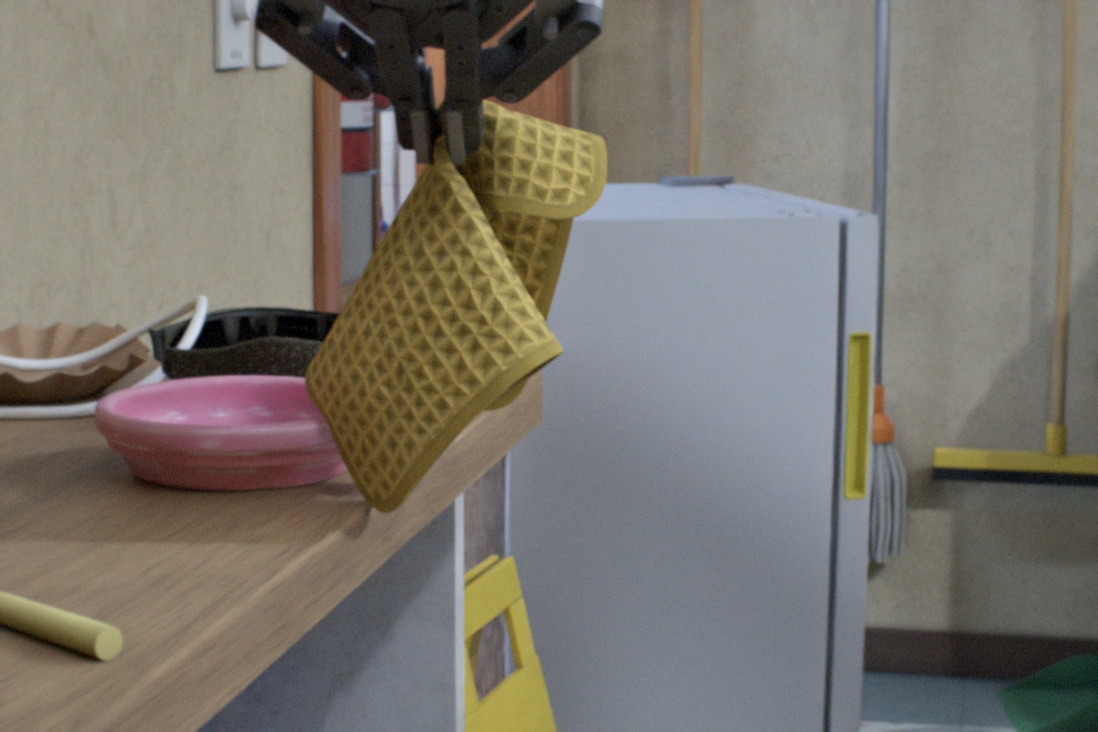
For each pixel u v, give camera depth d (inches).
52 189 62.97
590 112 142.75
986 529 142.42
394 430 33.65
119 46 67.28
